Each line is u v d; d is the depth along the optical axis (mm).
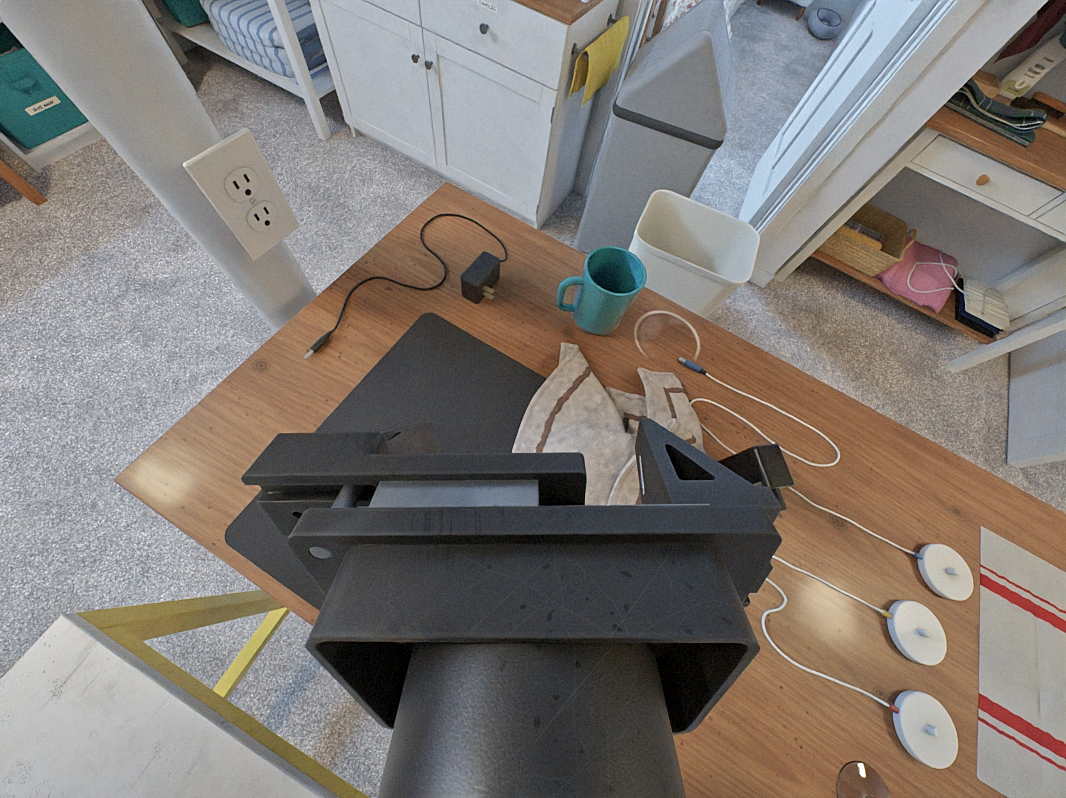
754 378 547
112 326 1341
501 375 494
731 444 499
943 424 1633
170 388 1278
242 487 403
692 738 363
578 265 593
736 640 65
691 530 77
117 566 1057
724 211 2033
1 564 1024
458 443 450
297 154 1805
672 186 1367
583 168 1822
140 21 293
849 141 1260
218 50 1759
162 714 394
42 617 990
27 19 256
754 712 378
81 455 1160
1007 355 1861
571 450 434
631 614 68
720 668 78
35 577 1022
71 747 375
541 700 60
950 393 1711
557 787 52
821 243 1634
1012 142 1177
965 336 1877
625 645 72
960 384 1741
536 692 61
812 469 499
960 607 448
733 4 2540
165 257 1484
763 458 394
